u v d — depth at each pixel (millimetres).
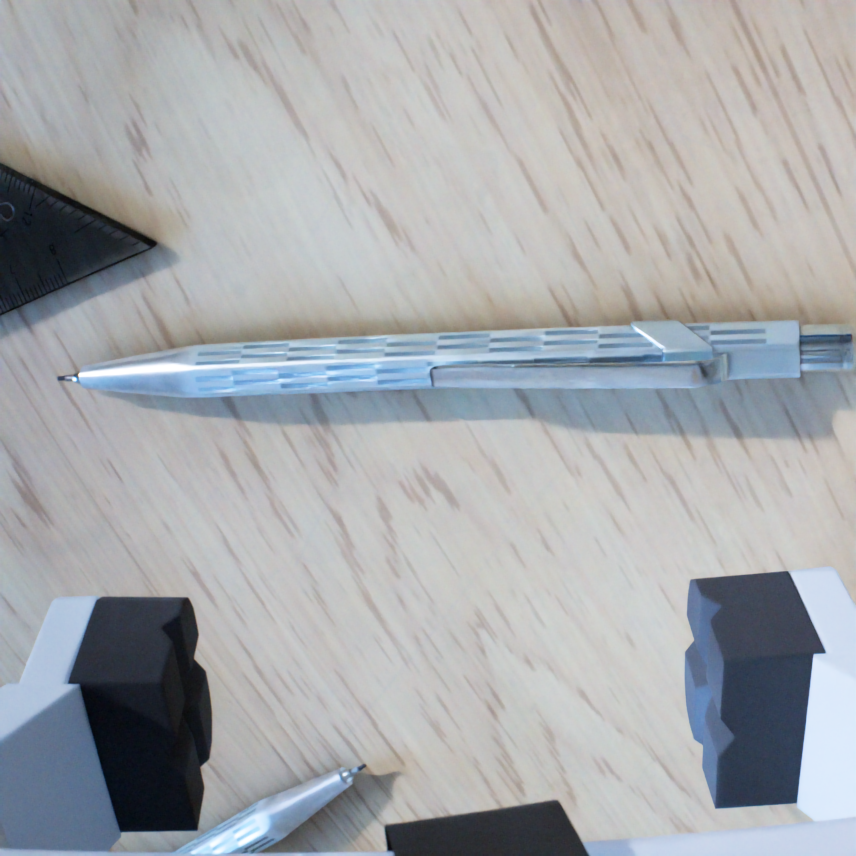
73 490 213
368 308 196
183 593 222
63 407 205
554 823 81
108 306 196
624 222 189
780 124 182
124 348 200
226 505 213
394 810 246
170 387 194
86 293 195
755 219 189
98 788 106
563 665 227
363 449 208
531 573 218
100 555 219
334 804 246
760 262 192
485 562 217
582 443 206
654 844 82
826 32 176
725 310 196
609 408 203
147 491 212
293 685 232
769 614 123
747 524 213
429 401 203
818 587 128
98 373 195
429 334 193
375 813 247
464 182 187
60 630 109
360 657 228
